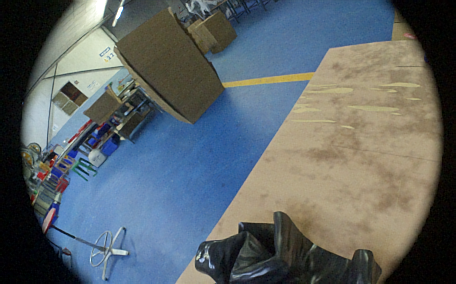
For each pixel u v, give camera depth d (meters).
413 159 0.207
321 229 0.223
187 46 2.144
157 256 1.304
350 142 0.277
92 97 10.107
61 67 8.783
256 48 3.079
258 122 1.700
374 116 0.280
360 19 1.897
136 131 3.859
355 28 1.832
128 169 2.731
